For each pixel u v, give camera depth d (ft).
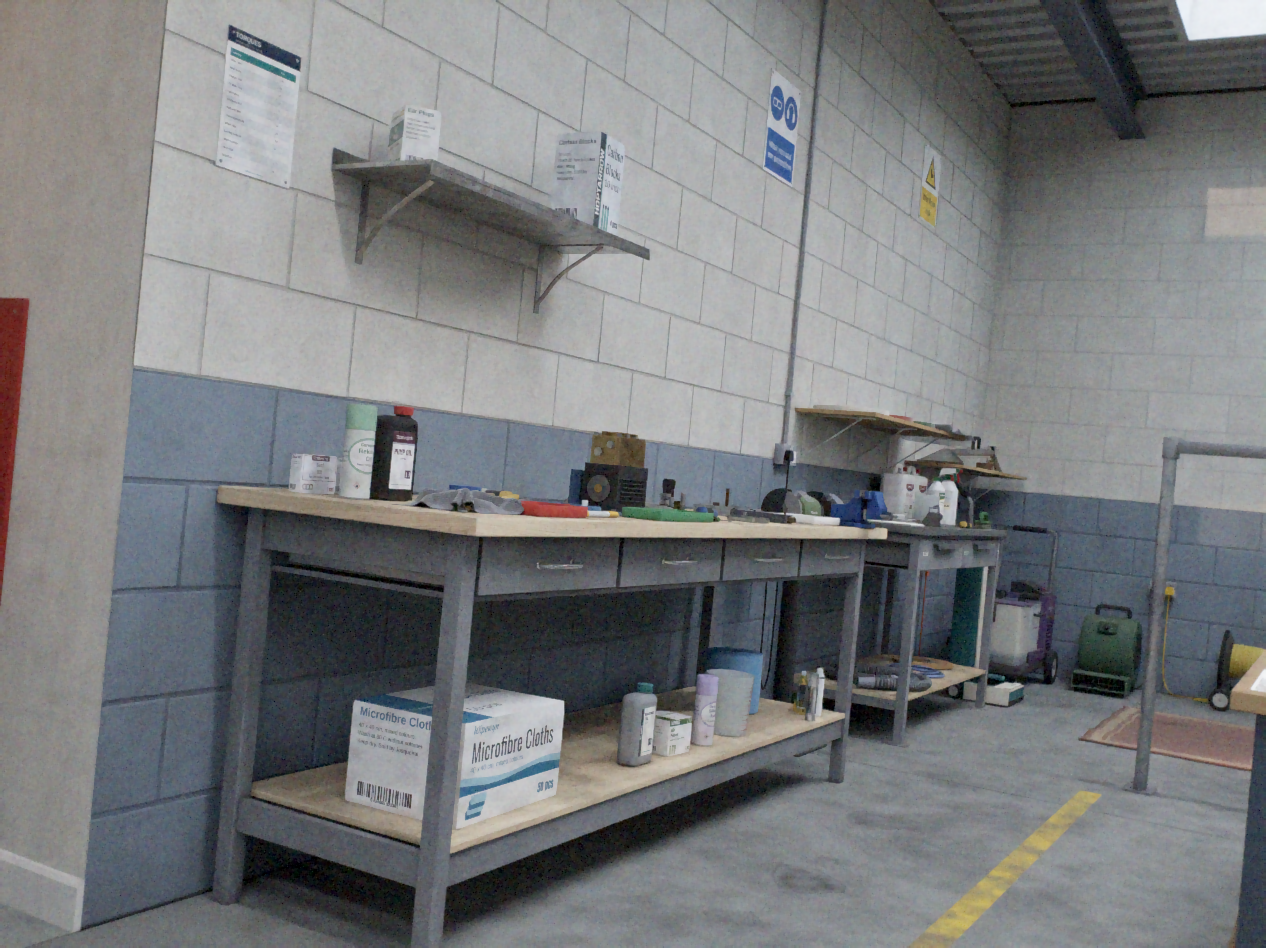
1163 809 14.612
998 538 20.625
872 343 20.350
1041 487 25.975
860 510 13.842
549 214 10.462
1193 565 24.468
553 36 12.014
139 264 8.242
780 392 17.321
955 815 13.417
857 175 19.181
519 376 11.970
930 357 23.080
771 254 16.700
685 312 14.755
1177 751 18.336
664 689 15.069
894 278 21.019
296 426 9.522
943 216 23.084
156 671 8.580
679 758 11.267
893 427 19.411
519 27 11.538
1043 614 23.777
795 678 17.754
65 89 8.718
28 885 8.417
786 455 17.246
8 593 8.761
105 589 8.253
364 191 9.940
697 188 14.760
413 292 10.558
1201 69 23.753
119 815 8.414
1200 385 24.562
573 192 11.361
